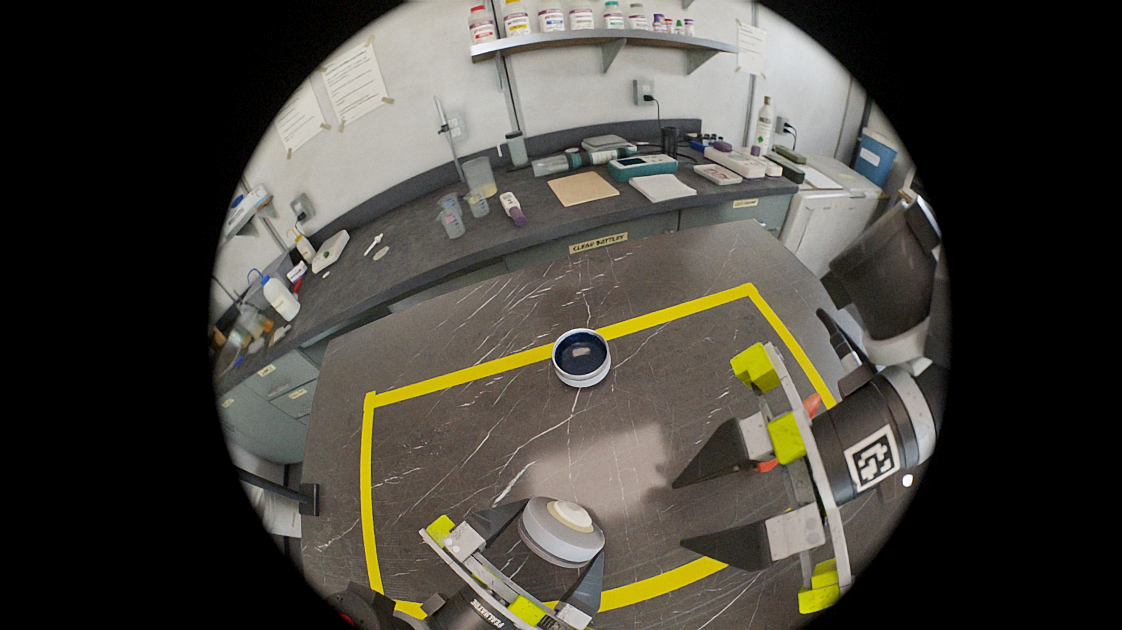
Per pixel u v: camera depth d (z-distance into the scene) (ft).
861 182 3.033
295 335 1.662
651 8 1.788
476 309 1.575
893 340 0.216
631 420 1.081
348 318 1.799
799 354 1.137
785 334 1.221
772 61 2.410
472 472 1.000
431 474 0.997
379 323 1.630
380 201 2.764
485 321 1.506
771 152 3.525
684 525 0.796
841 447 0.263
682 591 0.636
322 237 2.654
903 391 0.204
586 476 0.962
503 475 0.988
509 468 1.005
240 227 1.503
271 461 2.983
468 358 1.362
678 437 1.009
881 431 0.216
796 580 0.535
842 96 2.830
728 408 1.047
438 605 0.371
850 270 0.268
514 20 1.420
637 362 1.243
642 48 2.281
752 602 0.537
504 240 1.905
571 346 1.272
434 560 0.757
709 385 1.126
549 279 1.656
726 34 2.087
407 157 2.566
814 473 0.278
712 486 0.867
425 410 1.195
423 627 0.270
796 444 0.325
